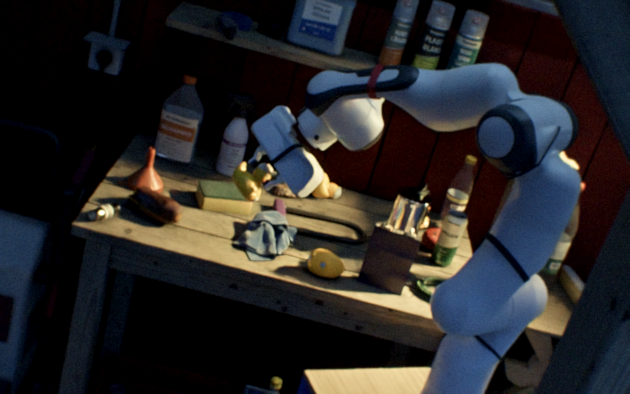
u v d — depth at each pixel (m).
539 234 1.478
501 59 2.381
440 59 2.390
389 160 2.518
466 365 1.615
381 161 2.521
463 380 1.624
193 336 2.800
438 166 2.518
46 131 2.371
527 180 1.468
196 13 2.274
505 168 1.451
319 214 2.302
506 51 2.371
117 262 2.033
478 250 1.564
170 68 2.439
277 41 2.241
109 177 2.208
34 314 2.492
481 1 2.320
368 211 2.444
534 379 2.345
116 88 2.471
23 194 2.623
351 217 2.377
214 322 2.774
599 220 2.562
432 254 2.256
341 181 2.553
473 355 1.621
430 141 2.488
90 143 2.481
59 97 2.491
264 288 2.041
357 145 1.754
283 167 1.856
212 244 2.043
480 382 1.633
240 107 2.333
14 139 2.551
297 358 2.814
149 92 2.471
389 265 2.038
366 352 2.791
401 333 2.073
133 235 1.984
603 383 0.694
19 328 2.389
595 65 0.615
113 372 2.632
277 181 1.863
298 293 2.001
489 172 2.518
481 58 2.383
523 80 2.402
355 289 2.033
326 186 2.408
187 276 2.039
